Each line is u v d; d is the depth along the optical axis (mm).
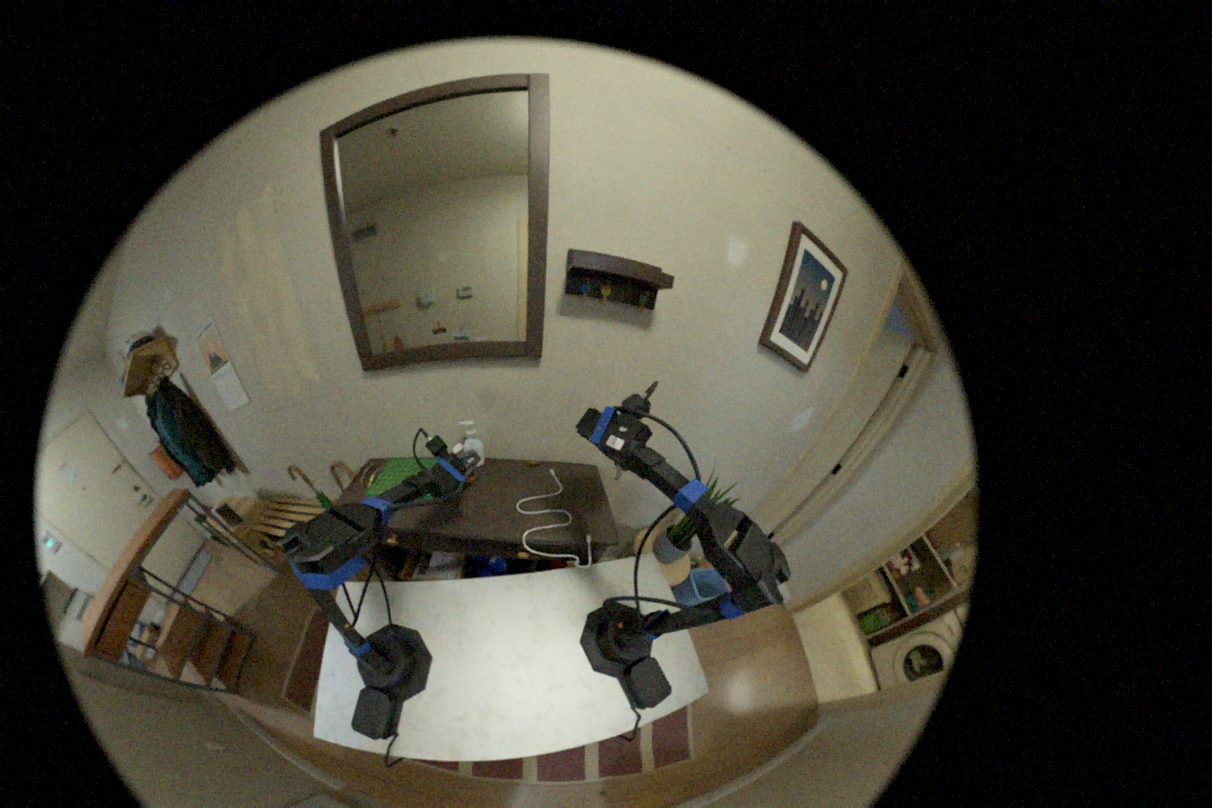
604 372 533
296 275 288
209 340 319
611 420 304
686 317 361
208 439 647
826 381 275
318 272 302
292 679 756
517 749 320
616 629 433
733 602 179
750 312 277
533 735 341
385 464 785
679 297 329
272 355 462
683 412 571
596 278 341
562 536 560
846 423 432
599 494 664
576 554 638
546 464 766
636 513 965
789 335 251
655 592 562
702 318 347
